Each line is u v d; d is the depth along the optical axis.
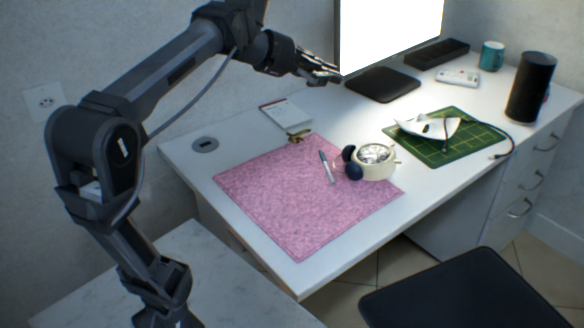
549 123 1.321
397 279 1.736
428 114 1.341
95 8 0.939
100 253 1.270
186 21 1.095
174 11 1.062
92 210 0.461
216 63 1.215
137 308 0.758
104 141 0.425
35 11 0.864
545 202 1.823
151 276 0.600
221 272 0.825
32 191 1.045
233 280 0.811
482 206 1.493
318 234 0.935
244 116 1.332
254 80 1.332
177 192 1.350
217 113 1.302
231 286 0.800
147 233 1.351
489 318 1.074
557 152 1.698
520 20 1.616
